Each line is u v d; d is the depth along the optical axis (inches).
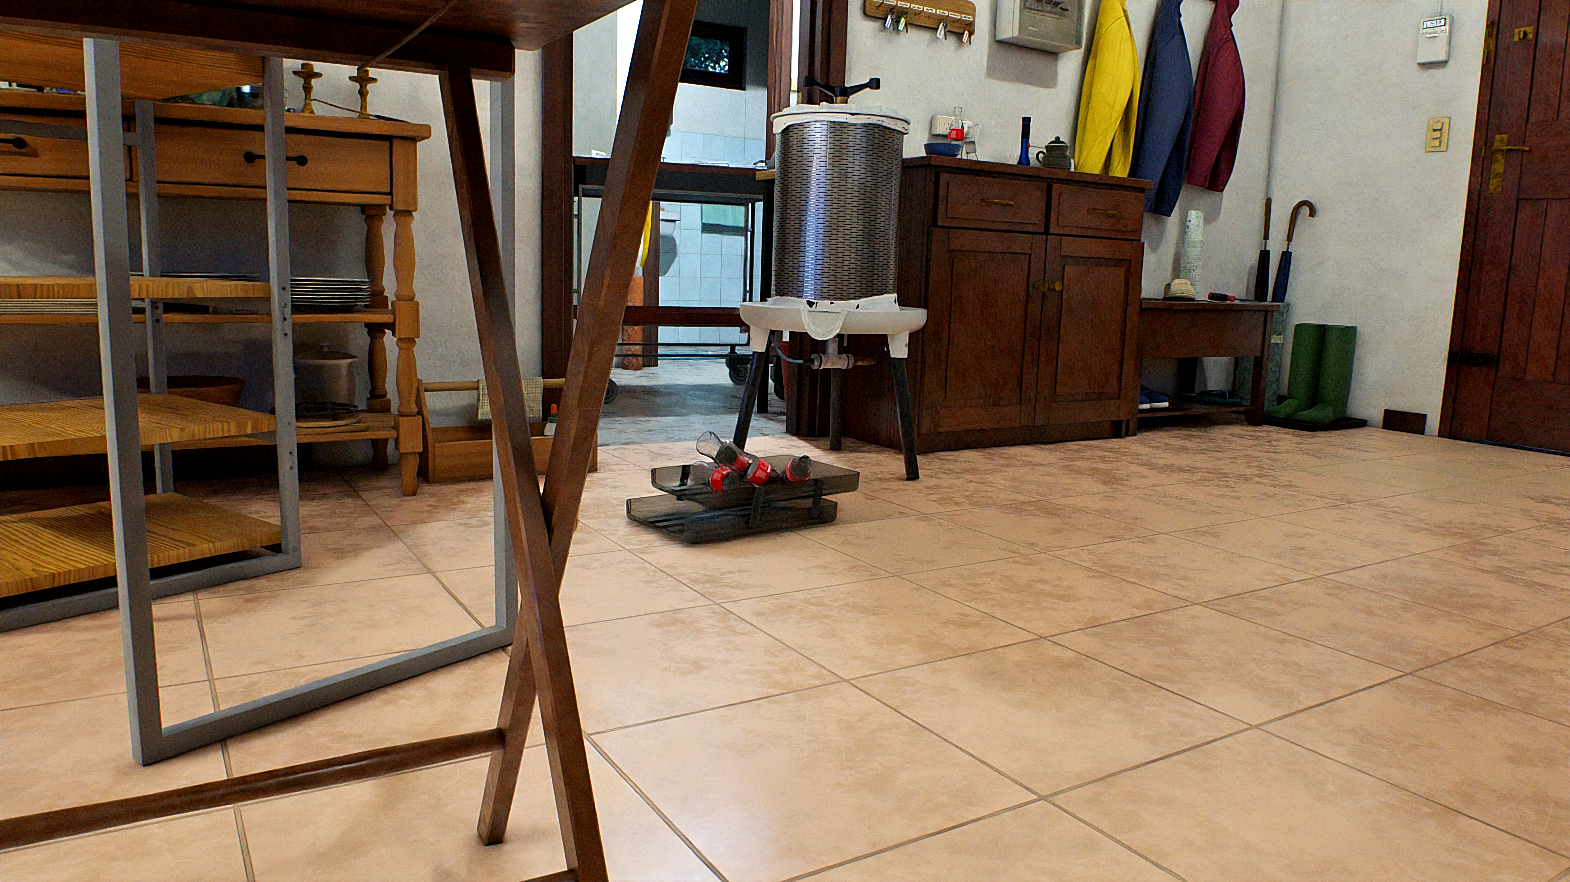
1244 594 71.14
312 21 30.36
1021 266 124.81
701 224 267.36
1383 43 155.18
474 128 32.03
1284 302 170.32
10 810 38.09
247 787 30.35
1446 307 150.08
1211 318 147.74
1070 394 132.79
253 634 57.29
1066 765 45.28
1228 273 171.13
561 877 26.32
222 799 29.99
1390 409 157.82
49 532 66.65
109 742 43.89
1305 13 165.33
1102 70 142.51
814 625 62.26
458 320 107.34
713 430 134.87
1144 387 149.99
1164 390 167.05
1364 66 157.90
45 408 68.98
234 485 93.76
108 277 38.79
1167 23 148.27
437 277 105.57
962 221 119.04
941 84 134.78
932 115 134.78
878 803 41.54
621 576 70.68
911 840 38.87
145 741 41.86
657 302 214.50
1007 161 138.42
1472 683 55.88
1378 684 55.46
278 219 65.83
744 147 270.36
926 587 70.55
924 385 119.73
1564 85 135.58
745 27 266.44
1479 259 145.82
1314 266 167.01
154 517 71.48
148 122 74.98
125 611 41.00
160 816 29.25
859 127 101.50
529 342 111.62
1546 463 131.22
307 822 38.44
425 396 106.76
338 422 87.82
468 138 31.81
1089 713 50.81
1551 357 139.16
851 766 44.61
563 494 28.48
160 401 73.92
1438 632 64.23
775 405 161.48
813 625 62.26
